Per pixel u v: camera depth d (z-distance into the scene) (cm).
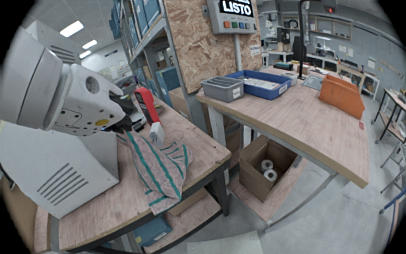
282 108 28.3
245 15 37.9
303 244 46.8
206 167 31.0
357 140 14.0
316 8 174.3
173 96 65.2
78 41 194.0
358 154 11.8
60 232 11.9
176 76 71.4
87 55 378.9
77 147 19.0
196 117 55.4
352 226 32.3
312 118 23.0
